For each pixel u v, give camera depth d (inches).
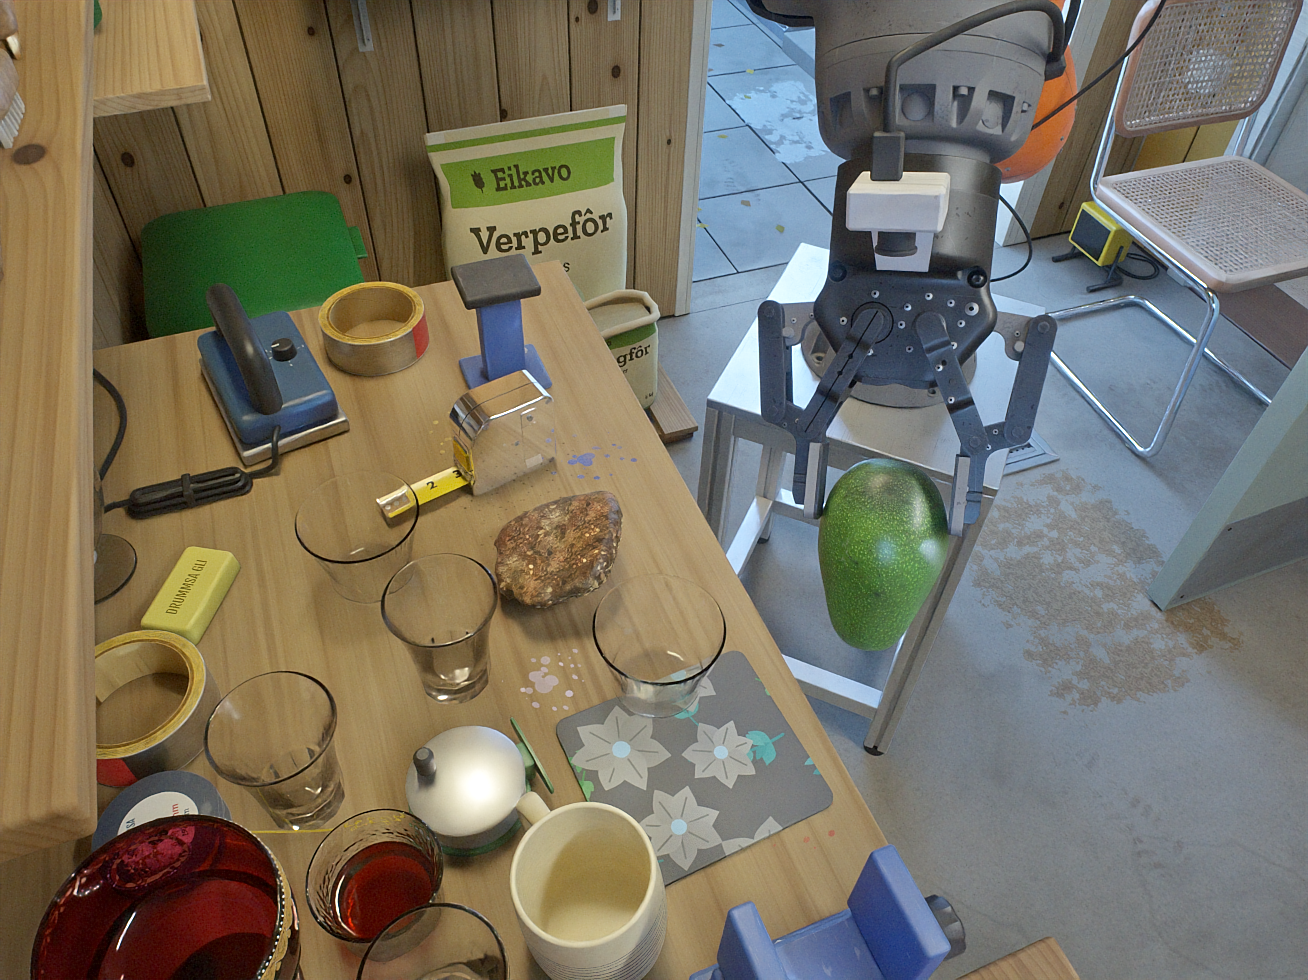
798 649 71.72
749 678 29.42
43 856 25.12
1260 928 58.90
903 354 17.85
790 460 85.11
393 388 38.00
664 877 25.22
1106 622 74.36
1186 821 63.52
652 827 26.13
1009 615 74.50
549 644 30.19
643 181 86.07
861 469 18.72
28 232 19.74
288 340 36.09
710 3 76.82
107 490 33.86
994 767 65.75
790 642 72.12
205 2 63.67
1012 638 73.05
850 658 71.34
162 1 39.66
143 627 29.22
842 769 27.66
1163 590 74.05
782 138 124.81
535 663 29.71
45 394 16.46
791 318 18.68
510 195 74.43
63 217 20.15
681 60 79.33
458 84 73.88
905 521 18.01
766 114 129.15
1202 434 89.37
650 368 82.08
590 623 30.79
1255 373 95.80
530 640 30.27
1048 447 86.92
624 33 75.95
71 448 15.63
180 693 28.54
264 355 33.22
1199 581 73.02
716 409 50.18
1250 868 61.47
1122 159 107.01
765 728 28.28
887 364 17.96
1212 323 75.46
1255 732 68.22
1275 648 73.22
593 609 31.16
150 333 60.02
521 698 28.86
